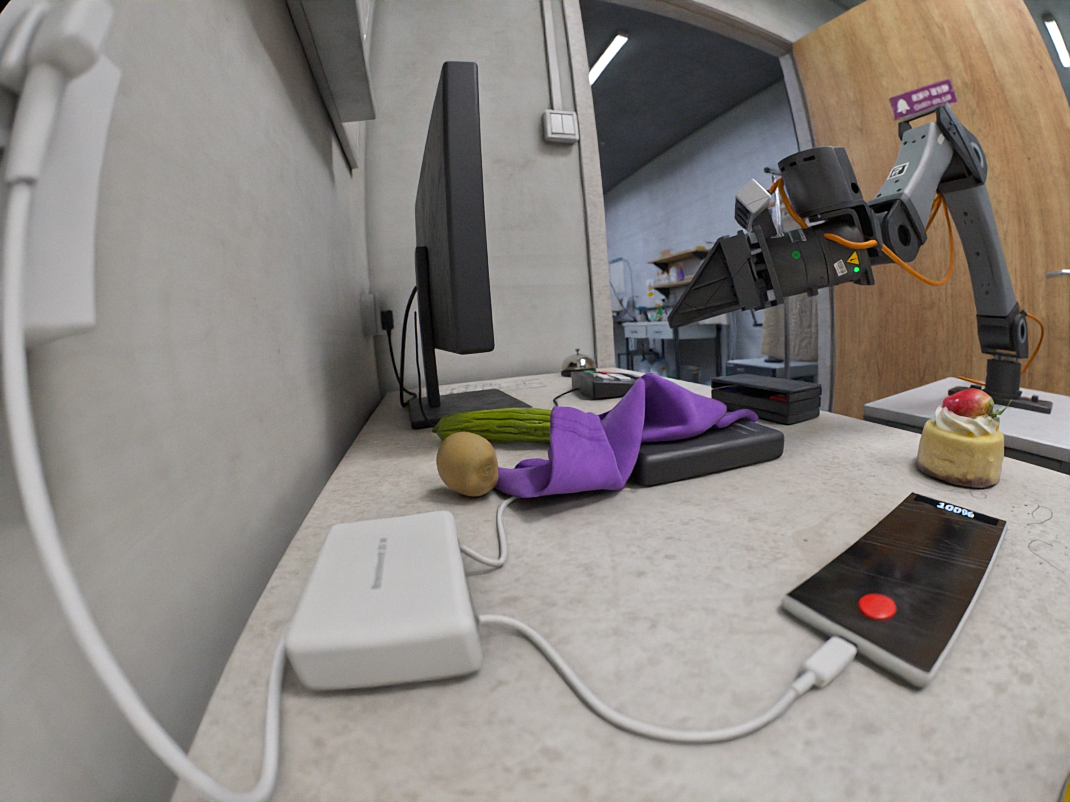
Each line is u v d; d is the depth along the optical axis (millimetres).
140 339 123
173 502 139
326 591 137
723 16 1032
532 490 268
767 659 122
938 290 904
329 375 484
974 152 277
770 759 81
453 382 1012
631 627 153
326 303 490
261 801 59
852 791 60
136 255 116
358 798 76
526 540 234
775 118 2549
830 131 1127
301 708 107
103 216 89
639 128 3550
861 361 1261
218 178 184
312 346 415
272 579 189
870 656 103
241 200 223
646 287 5137
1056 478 166
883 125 906
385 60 800
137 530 108
